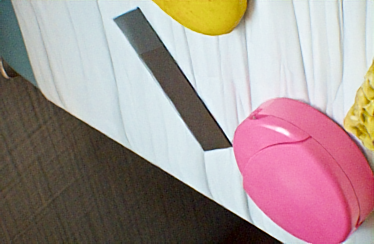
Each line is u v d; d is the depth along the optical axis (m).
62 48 0.509
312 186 0.377
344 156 0.372
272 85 0.394
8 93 0.730
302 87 0.380
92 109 0.526
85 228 0.868
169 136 0.483
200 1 0.371
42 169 0.793
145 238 0.945
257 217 0.470
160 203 0.940
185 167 0.491
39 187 0.799
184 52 0.426
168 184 0.937
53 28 0.502
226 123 0.438
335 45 0.350
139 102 0.485
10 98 0.733
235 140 0.404
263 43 0.380
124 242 0.922
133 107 0.492
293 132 0.373
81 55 0.498
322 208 0.382
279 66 0.382
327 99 0.373
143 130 0.499
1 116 0.734
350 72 0.353
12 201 0.782
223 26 0.377
